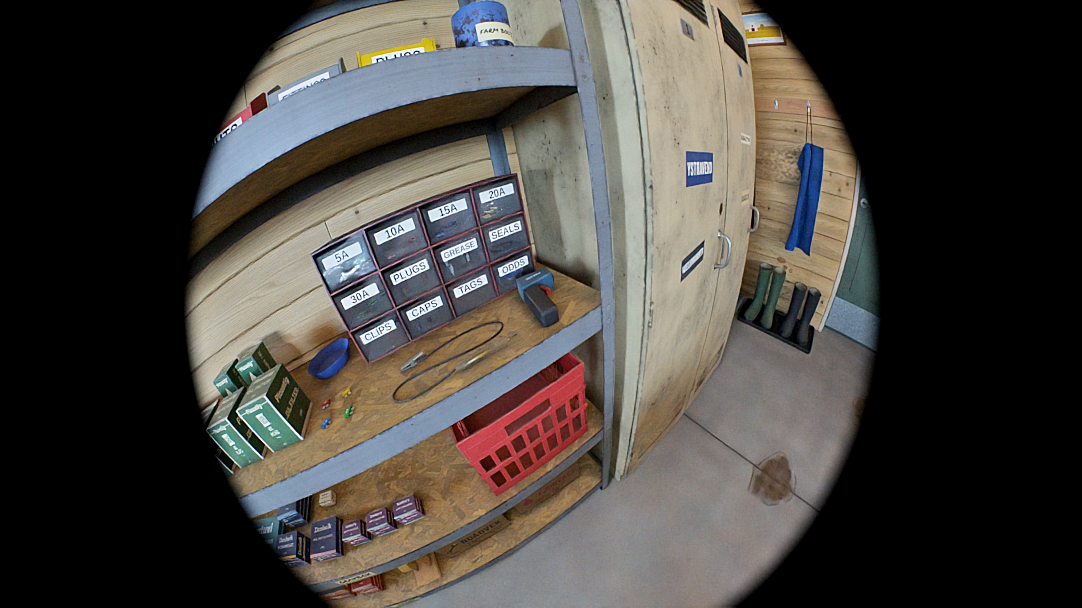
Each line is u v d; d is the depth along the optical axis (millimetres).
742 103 519
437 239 503
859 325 840
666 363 636
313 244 466
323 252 404
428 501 563
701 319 710
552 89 379
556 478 822
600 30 287
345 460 283
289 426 280
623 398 684
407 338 513
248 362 331
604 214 403
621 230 464
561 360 648
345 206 486
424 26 415
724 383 1190
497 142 637
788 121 907
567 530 821
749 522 577
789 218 1177
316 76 167
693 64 339
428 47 225
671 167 382
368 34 355
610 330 517
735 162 564
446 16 431
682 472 889
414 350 477
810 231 1008
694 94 365
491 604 588
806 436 710
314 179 418
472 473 632
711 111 416
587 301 498
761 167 1233
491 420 778
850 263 851
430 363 433
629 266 483
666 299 508
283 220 404
